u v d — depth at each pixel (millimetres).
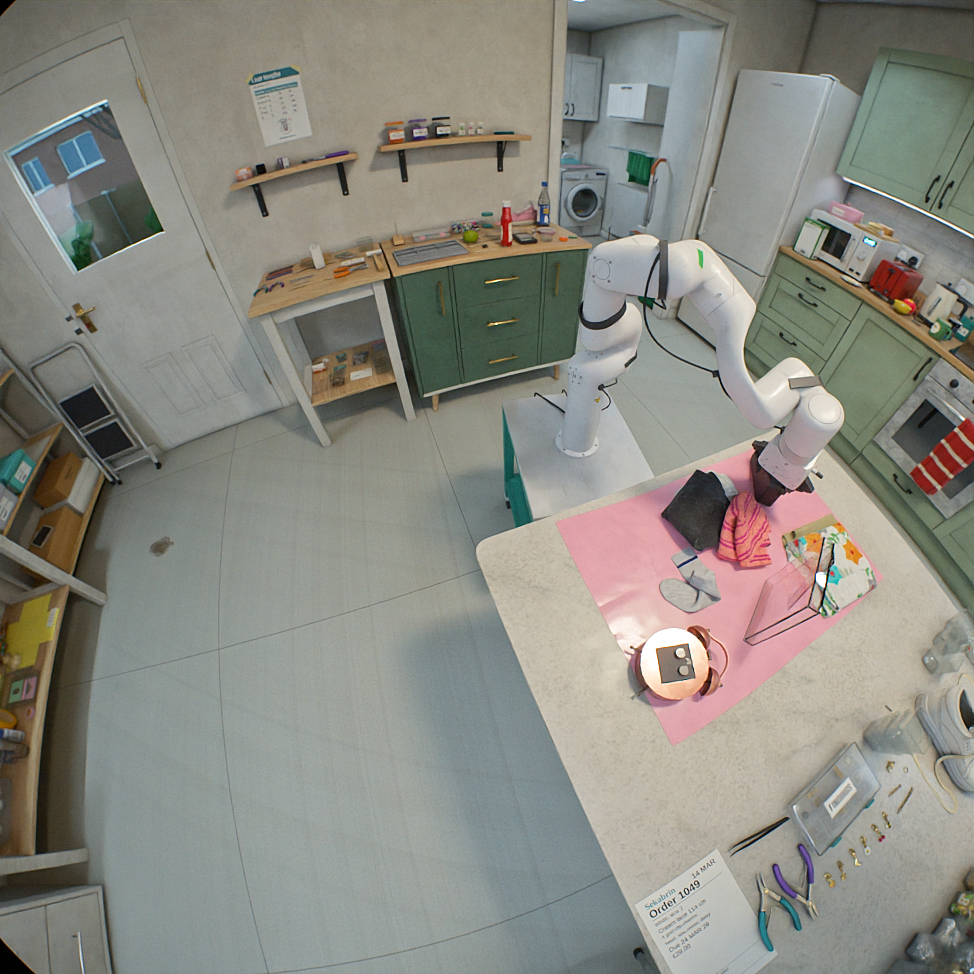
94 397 1369
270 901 675
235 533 1545
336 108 1073
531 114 1349
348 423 1991
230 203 1176
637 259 496
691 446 1868
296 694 1129
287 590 1383
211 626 1258
